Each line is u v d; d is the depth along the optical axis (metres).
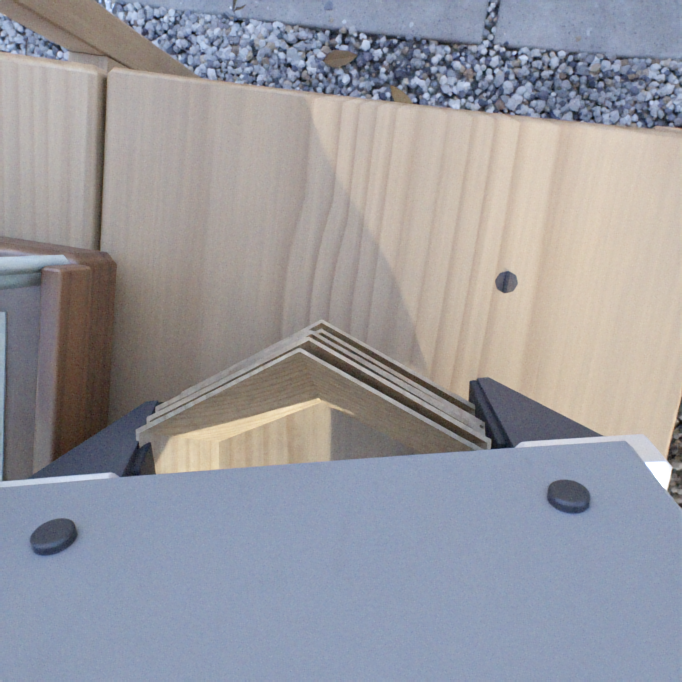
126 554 0.089
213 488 0.101
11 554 0.091
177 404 0.141
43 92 0.176
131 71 0.174
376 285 0.175
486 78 0.955
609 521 0.090
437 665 0.072
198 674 0.072
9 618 0.081
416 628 0.076
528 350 0.173
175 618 0.079
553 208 0.165
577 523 0.090
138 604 0.082
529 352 0.173
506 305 0.171
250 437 0.159
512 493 0.097
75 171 0.179
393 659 0.073
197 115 0.172
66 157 0.179
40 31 0.626
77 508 0.099
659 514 0.091
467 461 0.104
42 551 0.090
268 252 0.177
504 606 0.078
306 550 0.088
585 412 0.174
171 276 0.181
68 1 0.608
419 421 0.132
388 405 0.131
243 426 0.155
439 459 0.105
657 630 0.075
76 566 0.088
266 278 0.178
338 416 0.155
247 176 0.174
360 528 0.091
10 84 0.177
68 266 0.148
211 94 0.171
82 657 0.075
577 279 0.168
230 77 1.006
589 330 0.170
